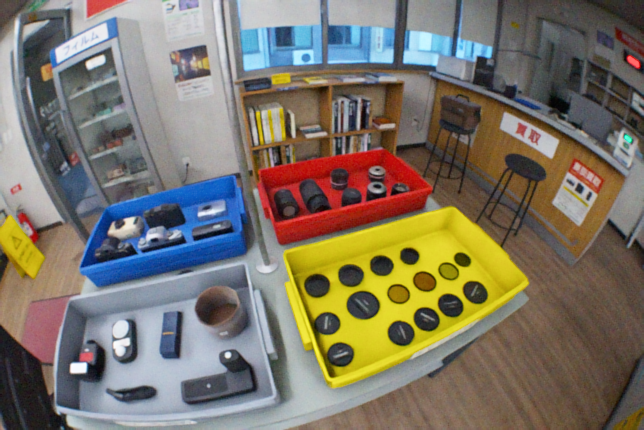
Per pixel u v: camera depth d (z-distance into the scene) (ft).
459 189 6.891
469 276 1.925
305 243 2.312
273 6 5.224
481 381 3.037
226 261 2.145
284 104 6.801
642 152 3.755
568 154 4.190
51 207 5.608
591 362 2.586
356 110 6.960
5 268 4.058
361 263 2.093
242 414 1.193
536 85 8.460
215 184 2.697
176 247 1.877
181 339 1.536
